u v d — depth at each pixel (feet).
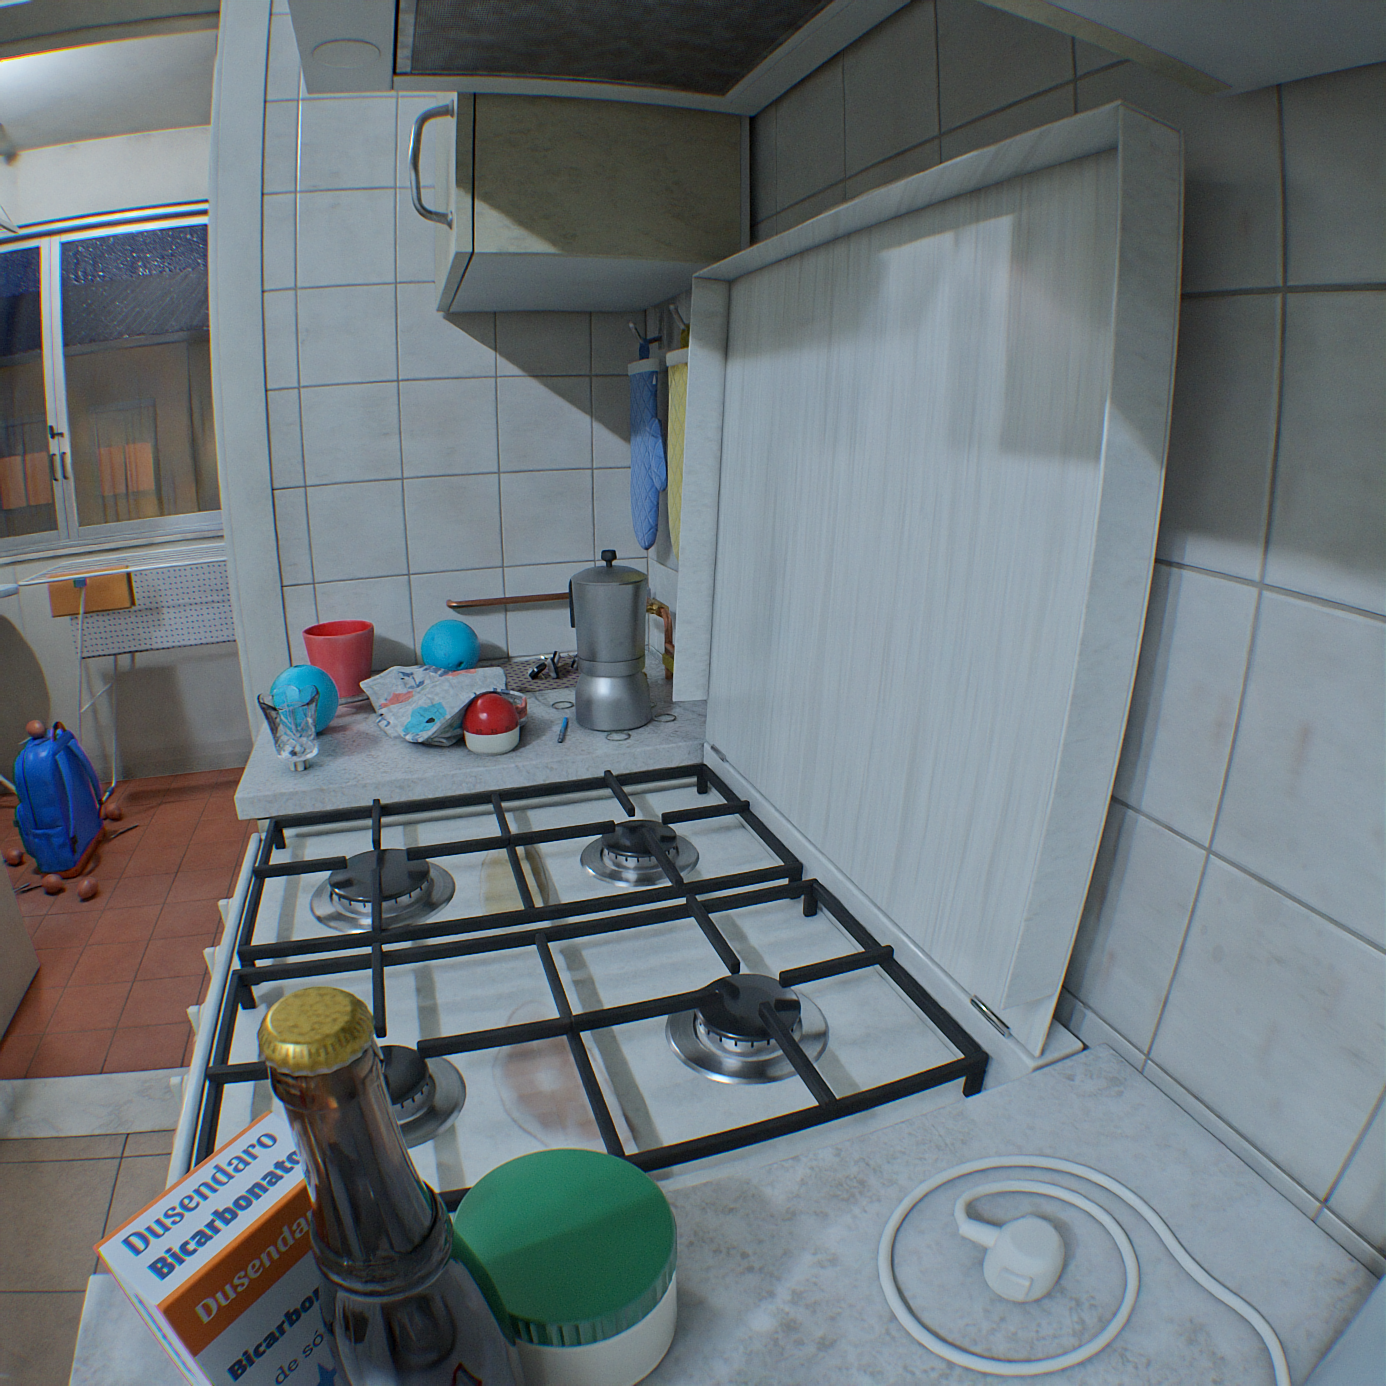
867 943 2.084
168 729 10.051
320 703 3.245
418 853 2.487
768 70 2.208
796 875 2.472
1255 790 1.265
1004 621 1.618
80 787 7.951
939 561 1.810
